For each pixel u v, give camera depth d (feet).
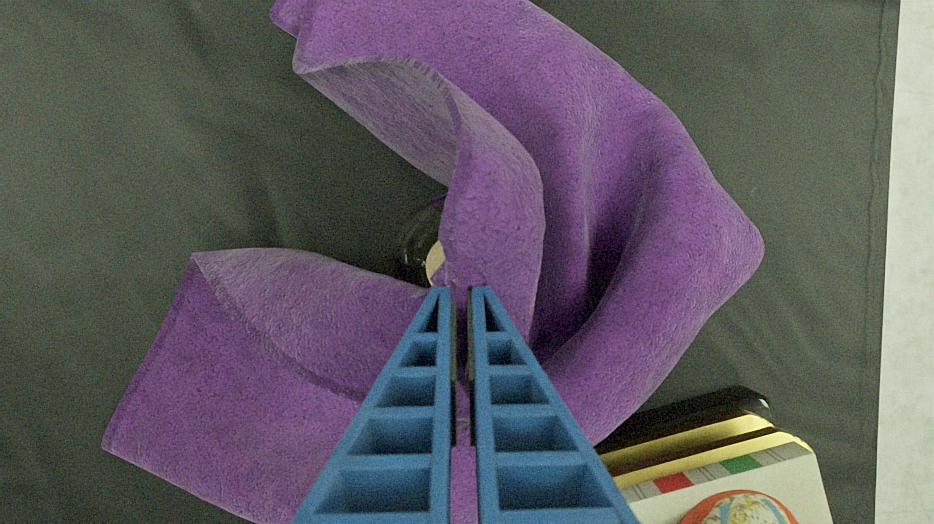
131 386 0.808
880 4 0.825
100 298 0.824
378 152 0.823
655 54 0.823
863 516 0.846
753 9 0.823
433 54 0.797
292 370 0.585
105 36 0.814
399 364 0.387
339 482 0.314
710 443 0.695
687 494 0.638
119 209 0.821
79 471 0.831
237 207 0.823
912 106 0.833
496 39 0.770
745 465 0.651
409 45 0.800
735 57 0.825
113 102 0.817
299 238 0.825
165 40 0.815
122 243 0.822
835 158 0.831
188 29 0.815
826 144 0.830
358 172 0.823
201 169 0.821
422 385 0.380
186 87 0.817
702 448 0.687
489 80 0.780
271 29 0.816
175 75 0.816
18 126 0.816
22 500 0.832
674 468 0.676
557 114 0.743
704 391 0.837
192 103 0.818
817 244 0.834
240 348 0.821
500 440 0.355
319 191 0.824
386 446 0.355
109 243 0.822
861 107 0.829
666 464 0.676
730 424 0.752
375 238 0.826
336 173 0.823
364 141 0.822
